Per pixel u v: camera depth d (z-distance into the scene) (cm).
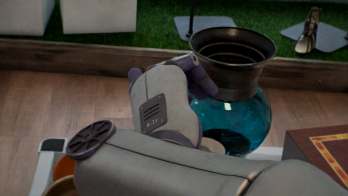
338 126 93.6
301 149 87.9
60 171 87.3
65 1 306.1
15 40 304.6
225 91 83.0
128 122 277.7
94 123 55.1
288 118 289.0
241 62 88.3
